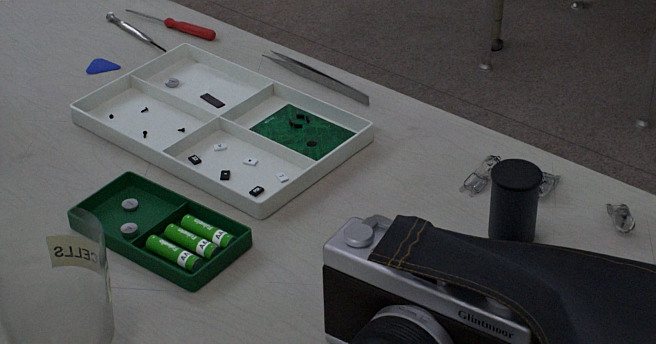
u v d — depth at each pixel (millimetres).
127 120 872
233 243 723
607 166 2105
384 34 2561
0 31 1006
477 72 2408
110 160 830
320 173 800
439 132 851
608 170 2094
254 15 2656
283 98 891
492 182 717
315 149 830
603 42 2504
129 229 748
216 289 707
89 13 1031
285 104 886
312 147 832
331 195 787
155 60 924
